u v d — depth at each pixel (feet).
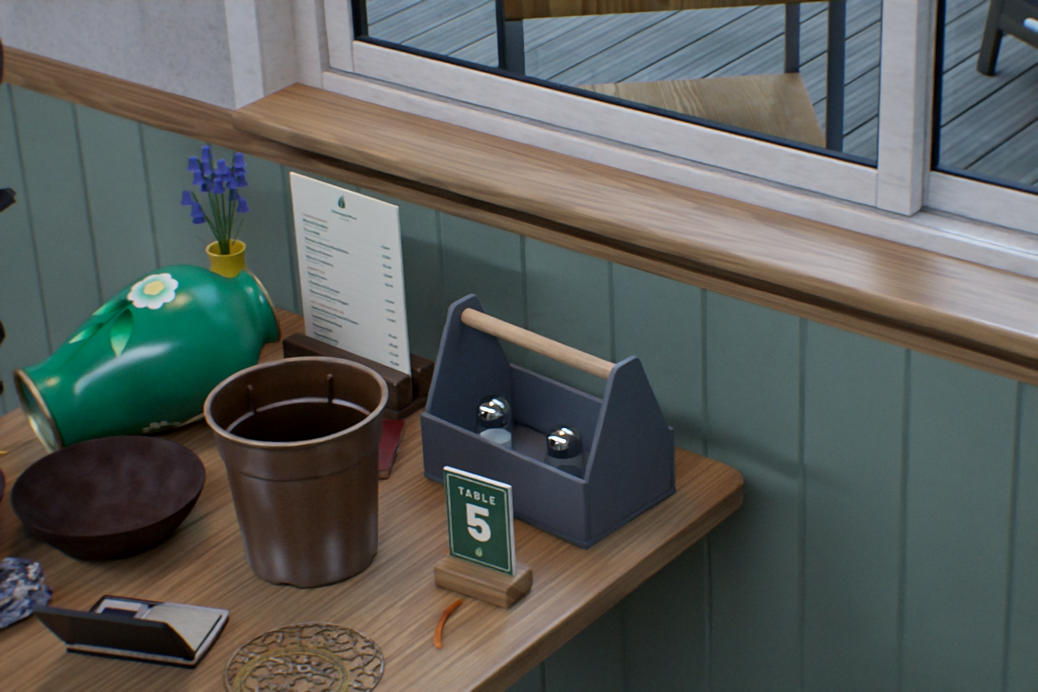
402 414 7.804
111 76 8.936
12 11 9.166
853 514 7.453
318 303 7.989
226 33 8.446
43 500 7.310
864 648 7.646
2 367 10.143
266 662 6.629
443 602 6.854
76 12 8.926
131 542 7.008
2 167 9.581
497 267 8.023
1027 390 6.858
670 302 7.589
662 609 8.166
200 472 7.279
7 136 9.478
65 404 7.496
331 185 7.721
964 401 7.013
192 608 6.838
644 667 8.337
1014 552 7.125
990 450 7.024
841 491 7.447
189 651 6.559
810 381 7.351
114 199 9.203
